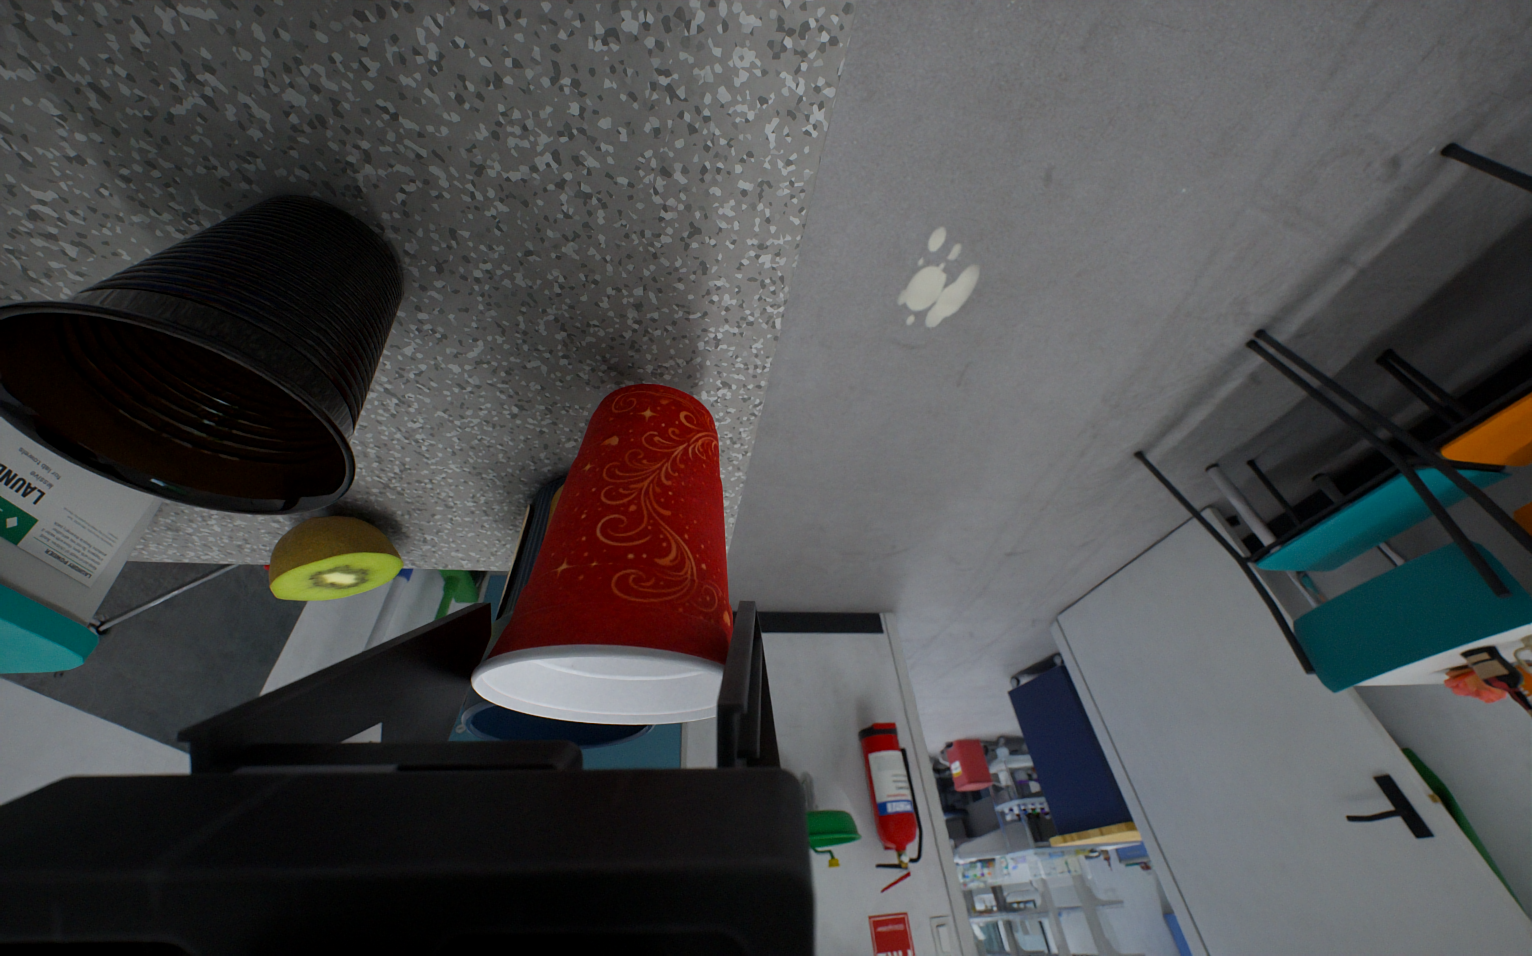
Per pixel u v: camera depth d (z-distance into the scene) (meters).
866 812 1.983
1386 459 1.834
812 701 2.207
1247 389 1.568
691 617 0.148
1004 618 2.710
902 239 1.127
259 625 0.804
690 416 0.198
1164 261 1.220
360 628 1.085
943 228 1.116
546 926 0.054
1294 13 0.885
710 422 0.209
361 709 0.108
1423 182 1.127
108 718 0.588
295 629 0.889
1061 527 2.077
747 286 0.209
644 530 0.158
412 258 0.190
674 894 0.054
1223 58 0.925
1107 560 2.320
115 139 0.156
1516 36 0.937
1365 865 1.527
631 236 0.190
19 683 0.503
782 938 0.054
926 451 1.661
